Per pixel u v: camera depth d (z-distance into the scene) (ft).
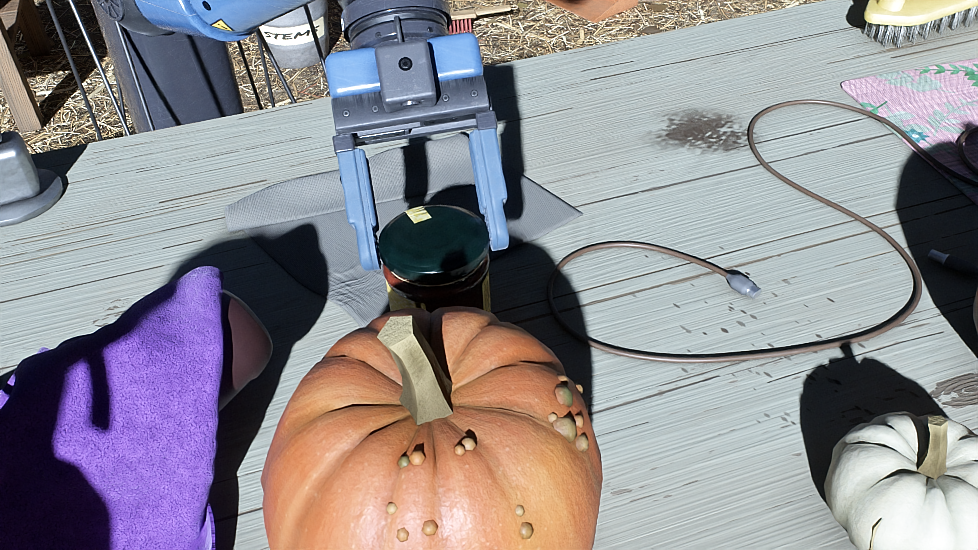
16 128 8.332
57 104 8.653
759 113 2.675
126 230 2.385
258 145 2.685
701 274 2.148
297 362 1.980
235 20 2.304
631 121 2.698
